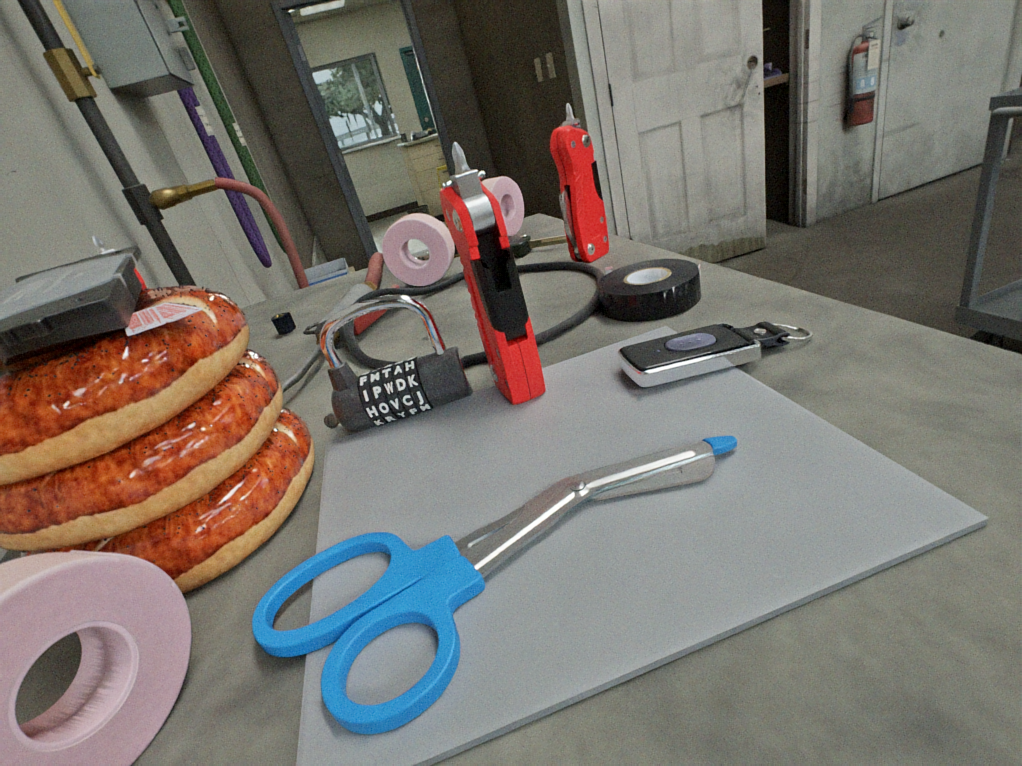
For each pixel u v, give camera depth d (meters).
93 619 0.155
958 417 0.208
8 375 0.178
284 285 1.936
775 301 0.333
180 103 1.405
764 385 0.251
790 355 0.275
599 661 0.153
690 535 0.185
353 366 0.409
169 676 0.175
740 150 2.919
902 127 3.269
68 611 0.150
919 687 0.132
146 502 0.203
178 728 0.171
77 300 0.172
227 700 0.176
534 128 3.352
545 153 3.332
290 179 4.035
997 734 0.120
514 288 0.256
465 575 0.184
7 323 0.161
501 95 3.690
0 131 0.551
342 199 4.198
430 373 0.290
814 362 0.265
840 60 2.980
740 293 0.356
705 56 2.672
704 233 3.075
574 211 0.466
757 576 0.165
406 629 0.179
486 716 0.147
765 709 0.135
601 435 0.248
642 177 2.867
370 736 0.150
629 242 0.519
